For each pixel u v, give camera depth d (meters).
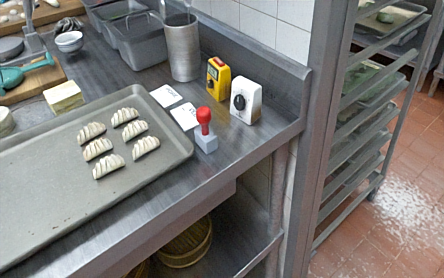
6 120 0.698
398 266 1.401
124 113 0.699
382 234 1.525
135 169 0.599
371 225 1.565
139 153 0.610
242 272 0.880
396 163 1.880
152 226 0.522
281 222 1.005
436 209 1.620
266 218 1.001
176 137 0.655
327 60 0.632
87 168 0.607
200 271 0.878
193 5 1.004
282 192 0.852
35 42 1.002
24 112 0.772
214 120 0.708
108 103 0.765
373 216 1.605
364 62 1.364
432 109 2.270
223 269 0.879
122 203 0.539
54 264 0.459
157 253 0.896
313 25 0.611
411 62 2.400
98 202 0.542
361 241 1.503
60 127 0.708
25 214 0.529
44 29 1.209
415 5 1.160
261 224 0.985
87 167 0.609
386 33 0.987
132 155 0.605
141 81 0.861
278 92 0.731
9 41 1.005
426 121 2.169
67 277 0.446
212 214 1.023
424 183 1.752
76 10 1.302
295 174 0.840
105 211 0.528
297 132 0.719
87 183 0.577
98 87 0.848
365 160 1.321
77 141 0.672
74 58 0.996
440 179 1.769
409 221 1.572
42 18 1.234
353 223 1.579
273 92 0.748
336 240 1.512
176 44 0.783
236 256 0.907
